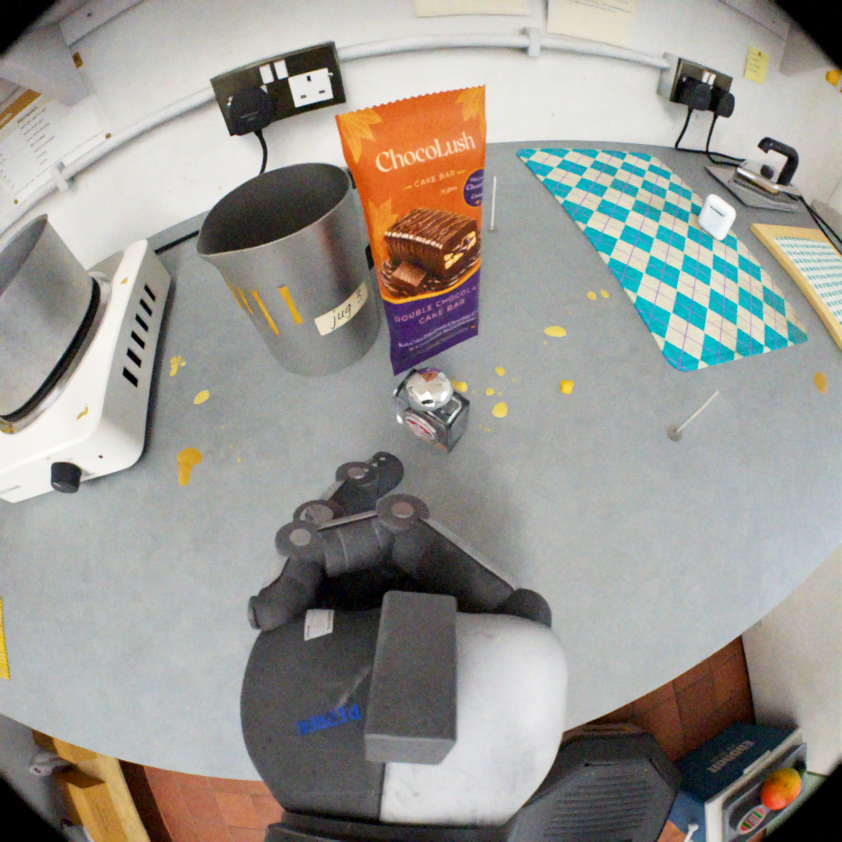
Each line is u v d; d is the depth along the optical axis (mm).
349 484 168
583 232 366
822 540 196
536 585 224
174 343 342
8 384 200
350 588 123
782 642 607
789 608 604
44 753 486
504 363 299
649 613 205
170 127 333
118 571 241
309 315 241
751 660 728
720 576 206
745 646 769
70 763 553
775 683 594
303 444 281
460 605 100
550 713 72
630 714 794
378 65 348
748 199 406
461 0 273
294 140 417
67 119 242
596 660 196
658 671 185
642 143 495
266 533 252
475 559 108
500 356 302
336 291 238
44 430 227
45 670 192
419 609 68
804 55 184
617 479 249
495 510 249
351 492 165
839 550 455
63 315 232
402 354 272
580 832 473
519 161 447
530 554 233
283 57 283
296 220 273
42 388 234
